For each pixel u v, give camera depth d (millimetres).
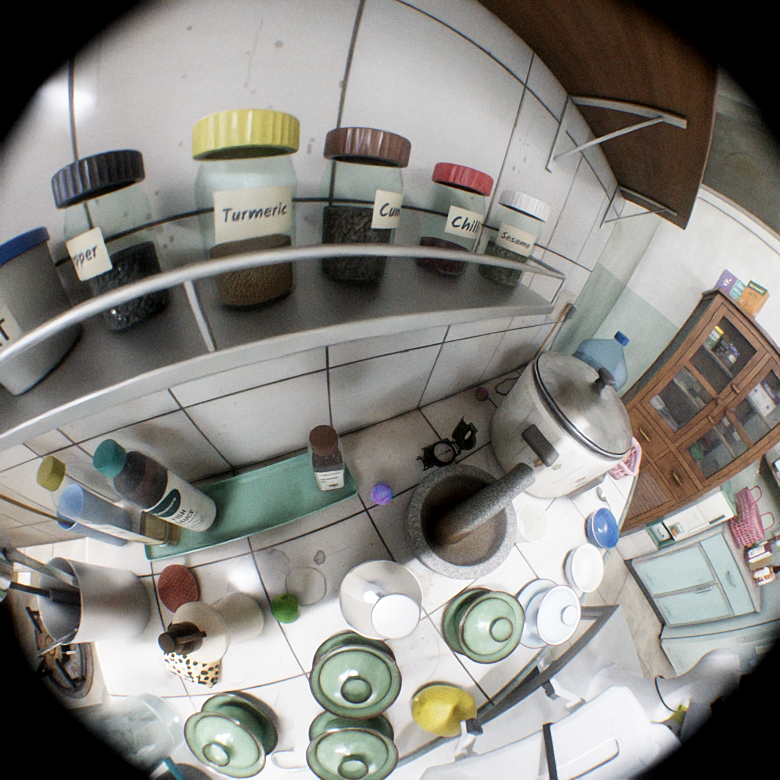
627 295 976
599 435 254
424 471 405
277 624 187
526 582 268
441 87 95
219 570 215
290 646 168
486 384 606
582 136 156
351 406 381
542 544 318
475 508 255
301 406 318
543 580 256
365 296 129
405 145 82
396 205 109
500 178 191
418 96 100
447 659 180
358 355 305
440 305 138
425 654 186
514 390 411
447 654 186
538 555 303
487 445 466
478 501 259
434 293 151
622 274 750
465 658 180
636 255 700
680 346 548
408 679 156
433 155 150
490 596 212
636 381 1013
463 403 541
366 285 141
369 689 108
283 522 283
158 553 188
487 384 607
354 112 99
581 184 234
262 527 279
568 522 350
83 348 60
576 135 155
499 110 121
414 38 53
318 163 122
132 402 156
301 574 248
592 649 228
